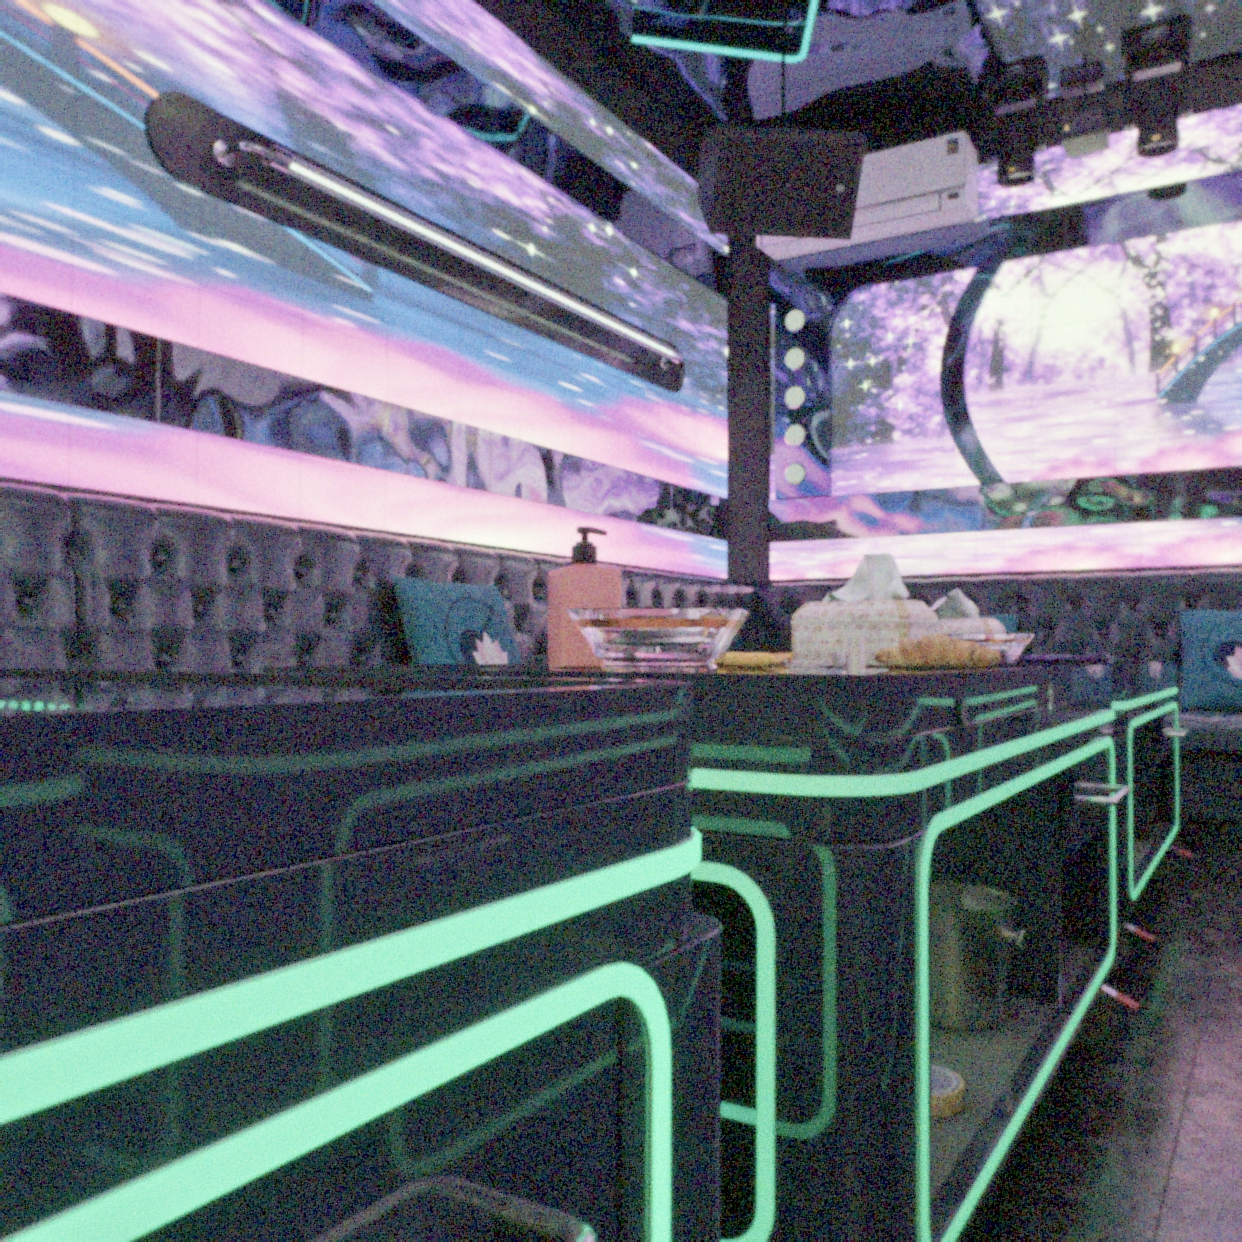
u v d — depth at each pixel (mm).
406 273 3201
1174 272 4255
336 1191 312
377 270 3126
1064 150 4226
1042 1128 1408
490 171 3579
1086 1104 1484
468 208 3480
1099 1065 1625
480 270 3497
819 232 4104
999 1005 1322
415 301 3262
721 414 5038
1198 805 3448
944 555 4695
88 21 2373
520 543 3699
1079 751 1418
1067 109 4480
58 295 2309
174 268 2552
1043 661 2696
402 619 2882
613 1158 439
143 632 2280
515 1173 384
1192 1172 1290
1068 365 4451
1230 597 3984
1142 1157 1328
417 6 3283
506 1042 373
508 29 3672
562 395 3924
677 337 4678
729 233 4086
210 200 2640
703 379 4884
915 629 1675
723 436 5054
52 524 2131
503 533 3619
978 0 3844
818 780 761
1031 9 3896
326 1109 303
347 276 3025
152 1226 256
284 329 2832
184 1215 269
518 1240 385
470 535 3472
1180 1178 1275
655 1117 461
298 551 2668
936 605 2548
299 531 2690
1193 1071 1604
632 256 4359
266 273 2783
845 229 4112
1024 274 4551
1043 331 4505
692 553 4776
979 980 1302
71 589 2150
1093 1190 1245
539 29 3827
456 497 3415
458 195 3438
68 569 2156
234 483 2692
